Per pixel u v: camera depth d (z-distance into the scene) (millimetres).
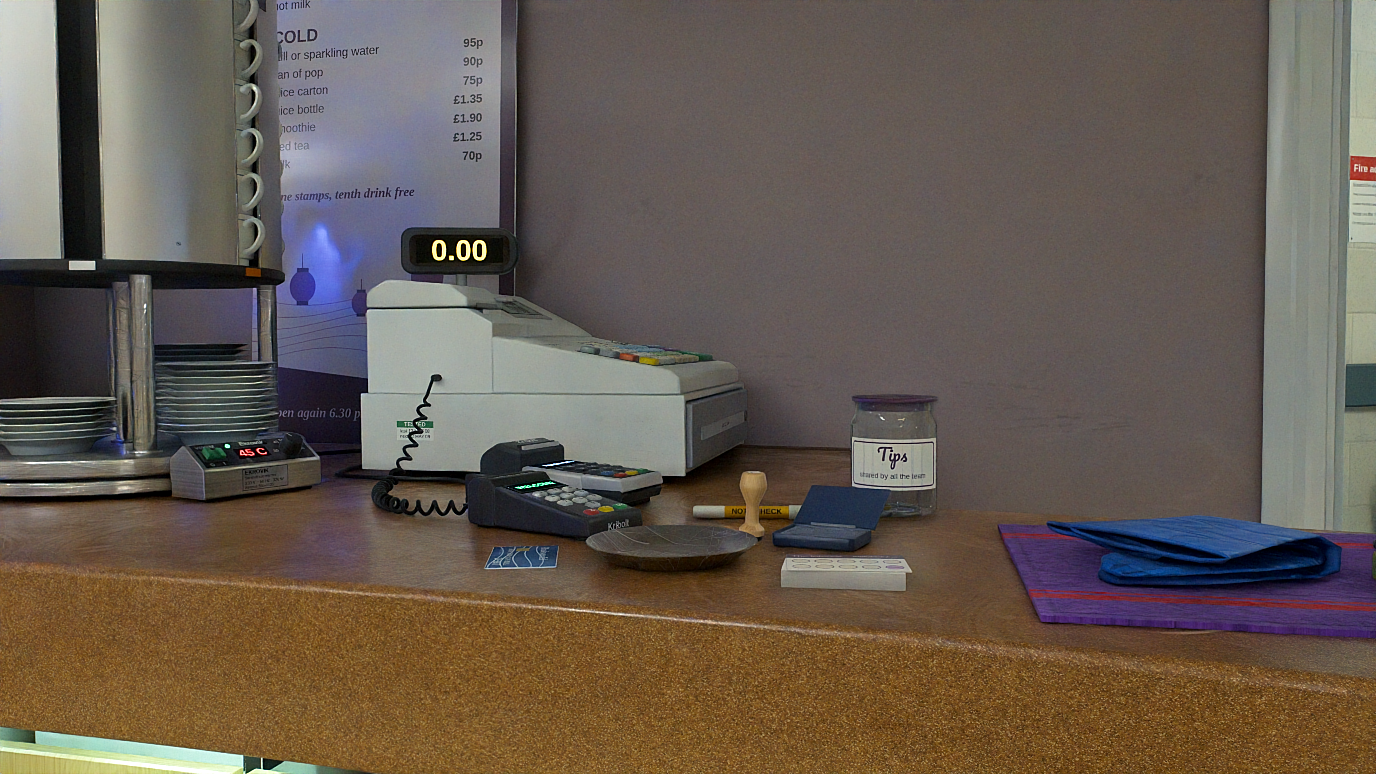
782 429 1711
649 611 692
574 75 1792
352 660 767
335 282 1845
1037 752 603
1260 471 1461
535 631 718
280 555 874
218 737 805
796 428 1704
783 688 659
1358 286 3757
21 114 1172
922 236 1625
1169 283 1499
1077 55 1534
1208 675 567
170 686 816
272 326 1447
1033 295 1570
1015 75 1567
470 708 737
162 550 898
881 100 1639
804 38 1675
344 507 1128
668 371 1278
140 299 1211
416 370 1350
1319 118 1402
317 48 1859
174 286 1462
